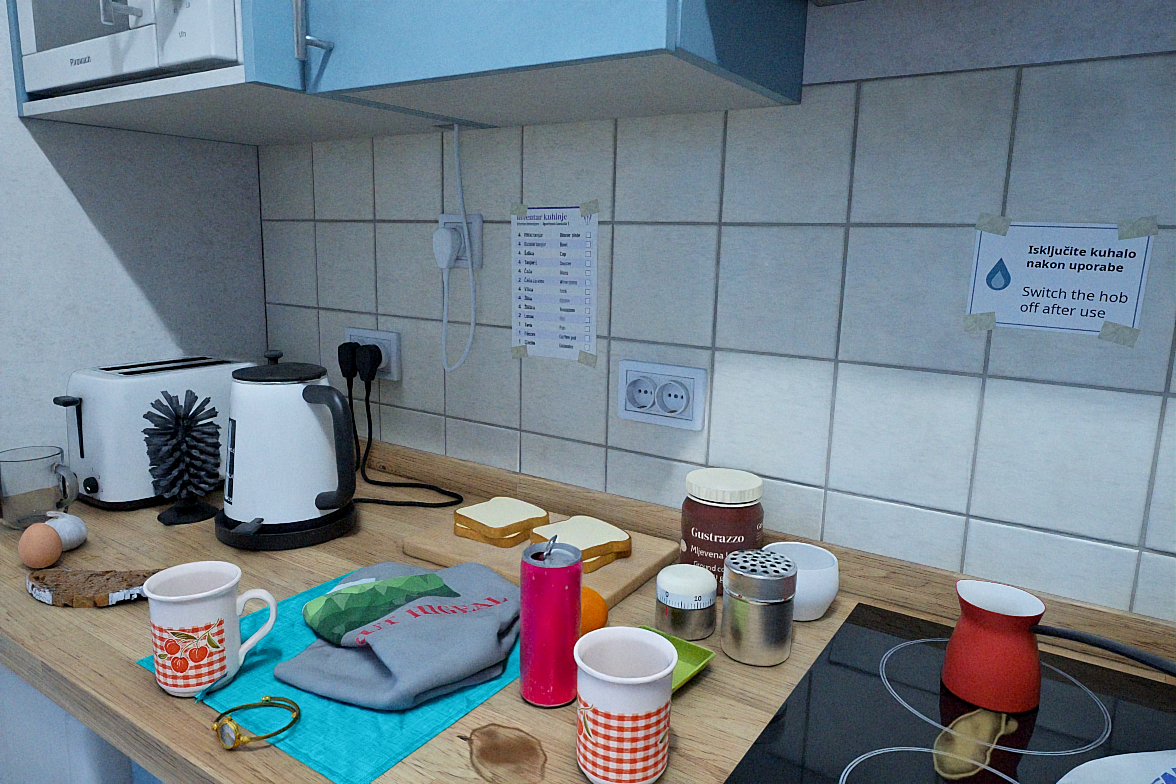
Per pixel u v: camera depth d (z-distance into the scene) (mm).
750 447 975
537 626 660
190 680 670
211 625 671
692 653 745
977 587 727
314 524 1025
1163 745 634
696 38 659
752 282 944
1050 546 806
